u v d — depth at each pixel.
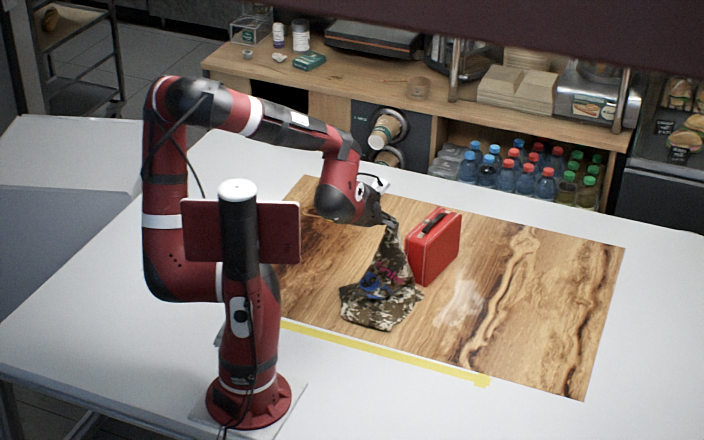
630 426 2.267
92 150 3.377
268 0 0.309
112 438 3.260
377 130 3.303
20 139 3.437
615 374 2.415
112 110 4.934
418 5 0.290
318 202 2.216
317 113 3.501
